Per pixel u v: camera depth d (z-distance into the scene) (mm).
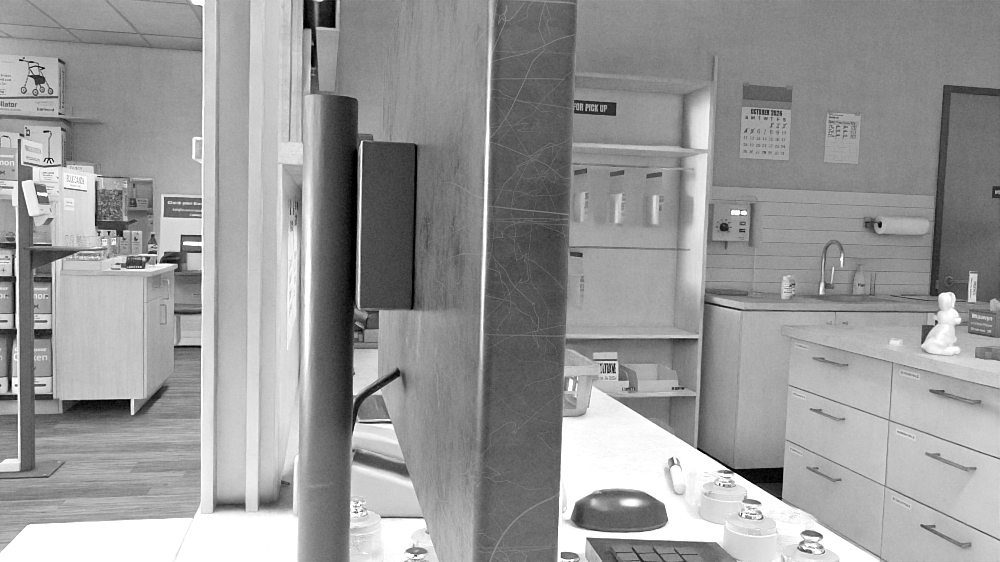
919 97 4769
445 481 357
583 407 1421
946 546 2221
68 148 7811
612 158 4392
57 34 7471
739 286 4606
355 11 4073
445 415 360
